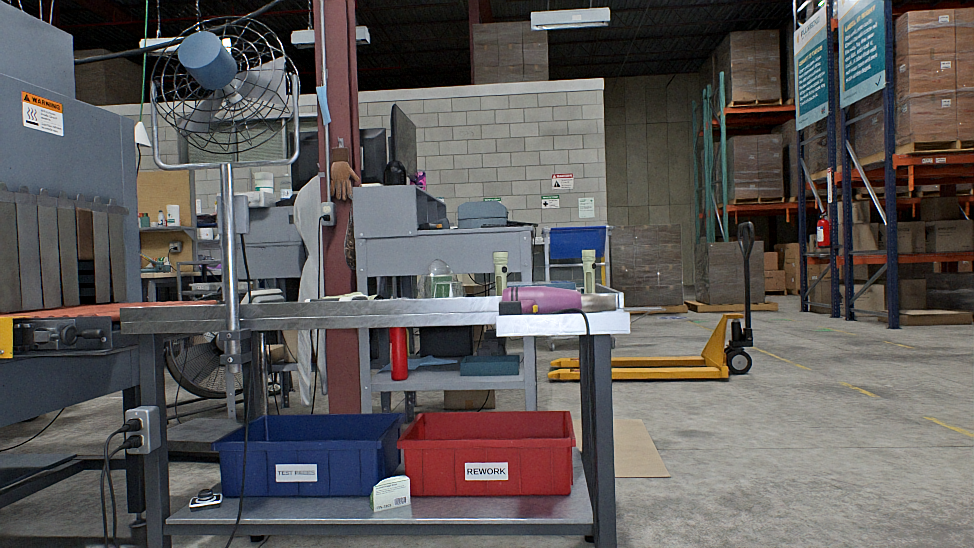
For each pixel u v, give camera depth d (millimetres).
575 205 8744
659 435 3120
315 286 3111
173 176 6281
